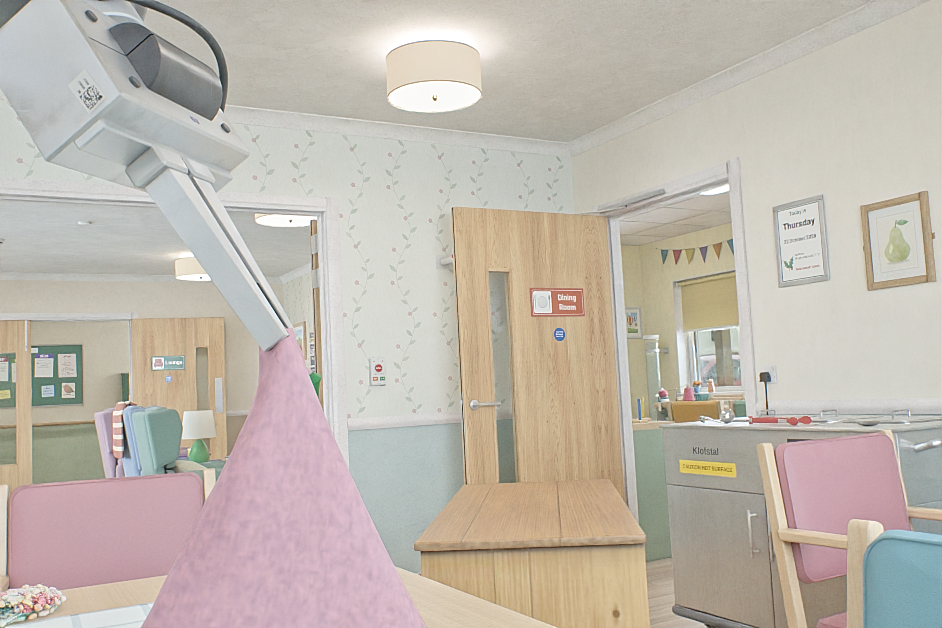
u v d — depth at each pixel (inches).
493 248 185.39
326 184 182.02
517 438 184.00
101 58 15.05
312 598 15.36
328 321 179.33
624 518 87.17
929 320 132.44
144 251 330.25
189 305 400.51
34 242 301.44
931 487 107.88
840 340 146.29
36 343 439.76
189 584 14.62
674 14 139.07
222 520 14.95
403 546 182.44
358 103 174.05
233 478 15.25
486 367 181.72
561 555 79.24
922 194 132.54
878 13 138.94
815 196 150.16
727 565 128.40
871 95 140.99
